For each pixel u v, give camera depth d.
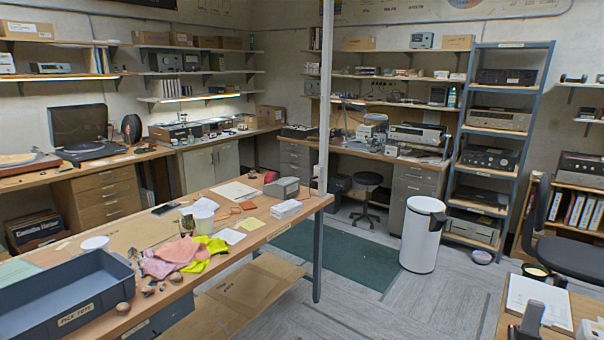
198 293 2.436
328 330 2.120
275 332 2.098
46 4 2.633
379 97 3.619
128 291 1.146
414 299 2.412
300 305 2.333
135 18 3.188
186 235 1.486
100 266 1.309
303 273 2.339
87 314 1.043
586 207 2.549
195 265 1.337
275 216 1.780
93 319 1.066
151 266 1.275
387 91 3.547
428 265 2.676
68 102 2.892
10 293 1.084
